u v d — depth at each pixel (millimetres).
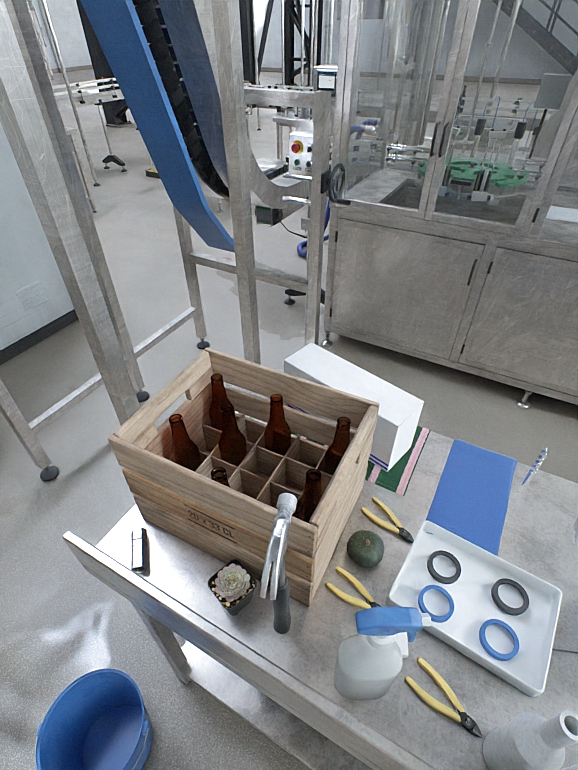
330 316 2733
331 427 882
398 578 804
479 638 727
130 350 2289
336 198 1835
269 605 777
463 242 2078
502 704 663
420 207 2063
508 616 756
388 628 504
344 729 576
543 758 501
